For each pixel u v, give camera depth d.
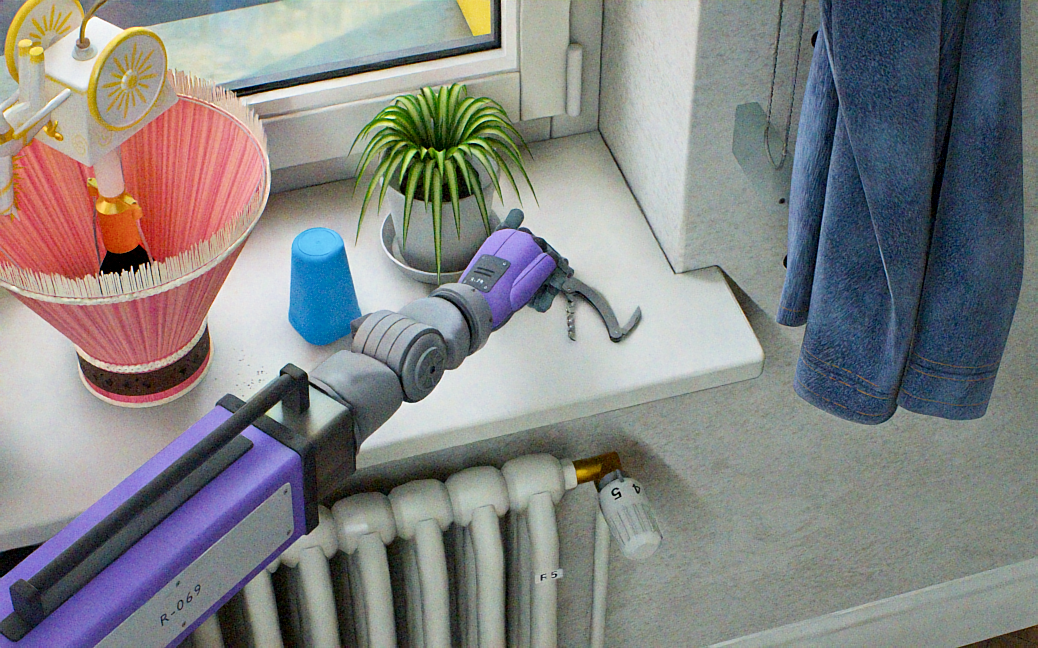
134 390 1.677
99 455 1.654
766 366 1.983
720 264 1.841
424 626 1.905
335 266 1.697
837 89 1.481
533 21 1.813
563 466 1.861
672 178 1.774
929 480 2.245
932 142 1.442
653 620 2.278
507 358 1.743
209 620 1.782
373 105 1.828
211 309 1.780
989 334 1.553
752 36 1.632
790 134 1.737
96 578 1.303
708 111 1.683
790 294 1.576
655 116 1.781
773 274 1.877
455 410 1.698
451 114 1.751
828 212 1.514
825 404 1.613
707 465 2.079
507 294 1.610
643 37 1.760
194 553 1.336
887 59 1.379
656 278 1.820
